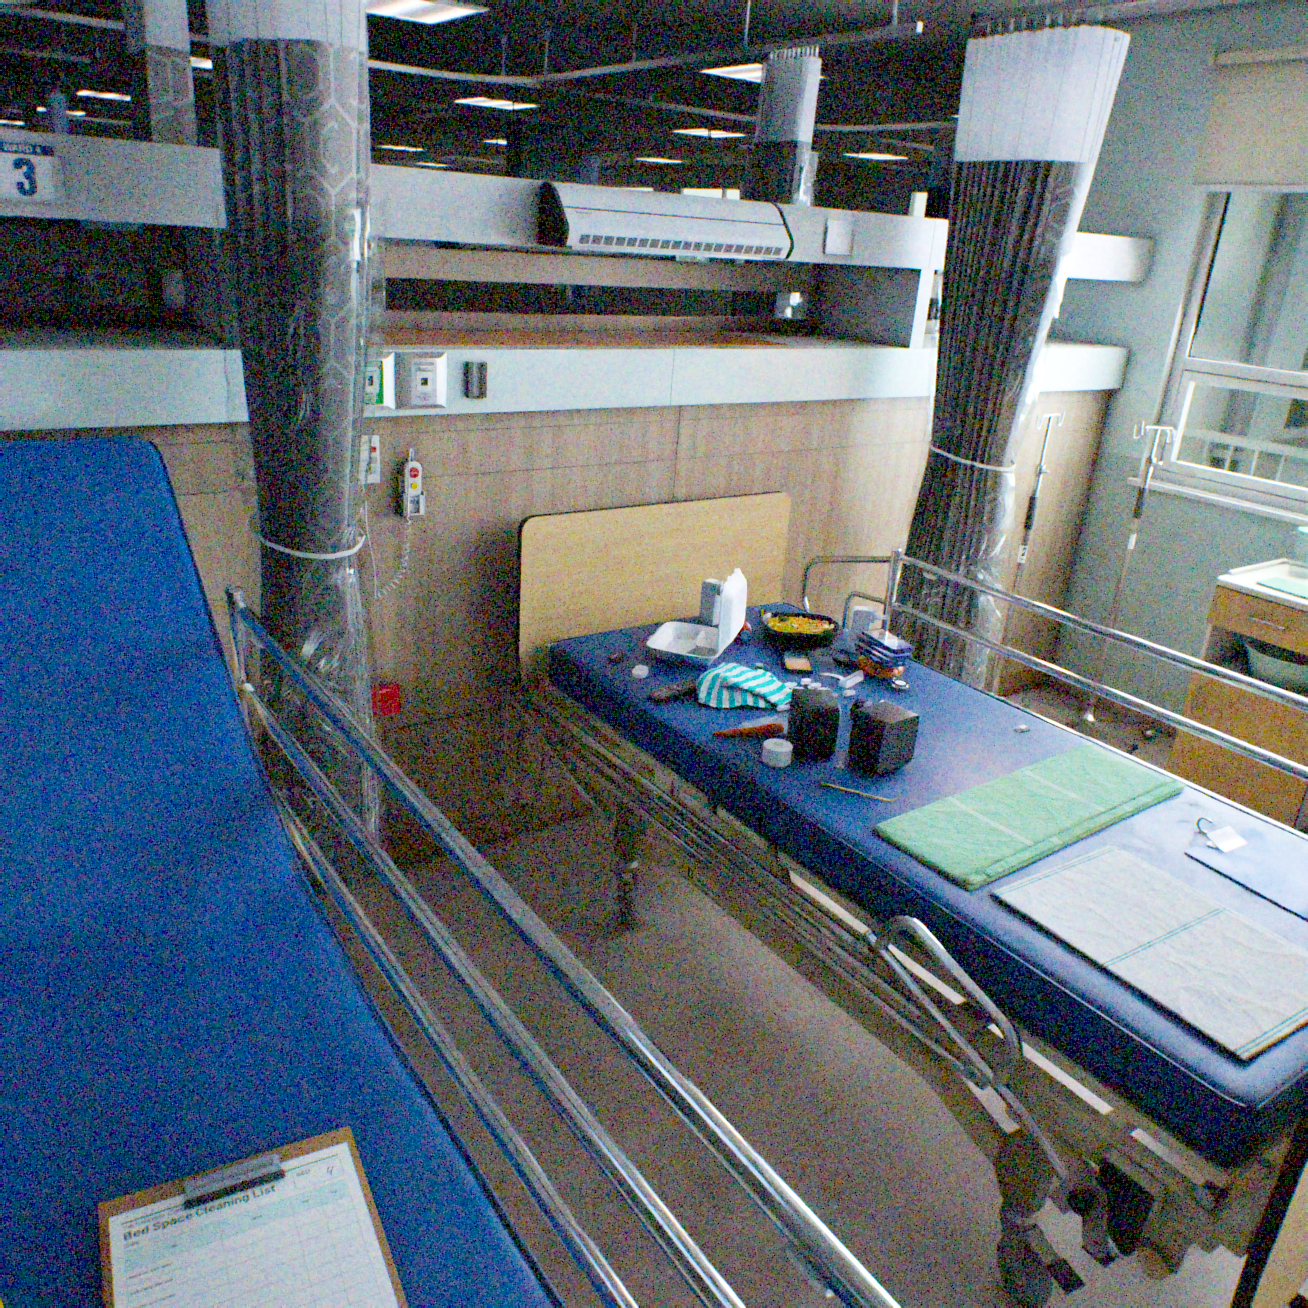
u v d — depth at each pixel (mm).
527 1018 2610
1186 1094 1544
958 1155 2302
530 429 2933
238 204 1979
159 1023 1171
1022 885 1955
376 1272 920
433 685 3033
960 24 4454
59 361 2209
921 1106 2427
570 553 2998
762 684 2674
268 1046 1165
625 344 3103
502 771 3191
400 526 2811
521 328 3286
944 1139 2341
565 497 3072
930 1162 2280
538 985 2726
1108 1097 1666
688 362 3108
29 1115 1052
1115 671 4600
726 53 4144
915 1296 1985
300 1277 910
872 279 3692
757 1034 2611
